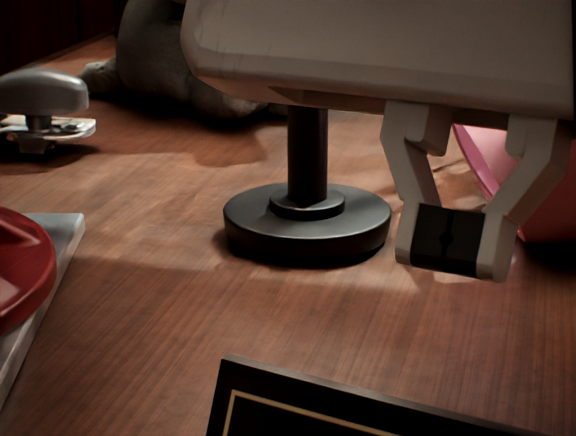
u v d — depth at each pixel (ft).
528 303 1.530
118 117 2.570
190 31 1.062
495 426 0.887
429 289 1.581
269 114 2.563
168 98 2.546
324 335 1.435
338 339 1.423
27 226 1.613
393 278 1.621
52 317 1.484
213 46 1.049
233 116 2.433
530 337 1.423
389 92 0.960
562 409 1.237
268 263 1.679
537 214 1.620
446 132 1.009
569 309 1.508
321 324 1.468
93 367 1.343
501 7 0.913
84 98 2.177
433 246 0.942
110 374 1.326
